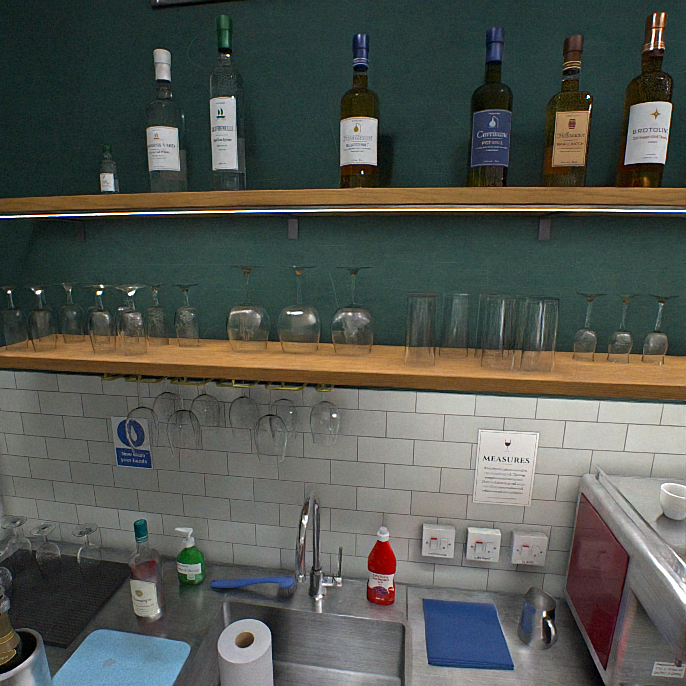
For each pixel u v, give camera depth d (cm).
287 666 118.3
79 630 106.2
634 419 105.7
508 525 116.5
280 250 110.8
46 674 82.2
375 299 109.9
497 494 114.8
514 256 102.9
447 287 106.7
